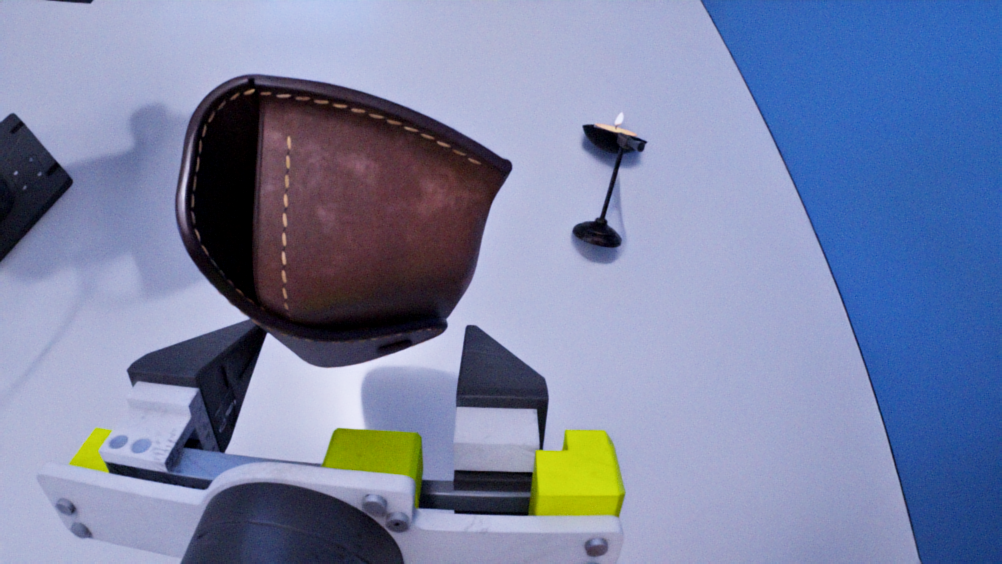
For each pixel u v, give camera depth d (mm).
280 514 108
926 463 367
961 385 332
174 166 418
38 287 362
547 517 129
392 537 125
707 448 389
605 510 129
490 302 411
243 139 123
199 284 385
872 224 406
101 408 339
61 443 324
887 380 408
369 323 159
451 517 127
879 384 417
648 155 481
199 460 134
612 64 518
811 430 404
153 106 437
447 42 501
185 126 433
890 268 393
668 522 366
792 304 445
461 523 126
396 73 480
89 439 141
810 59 438
